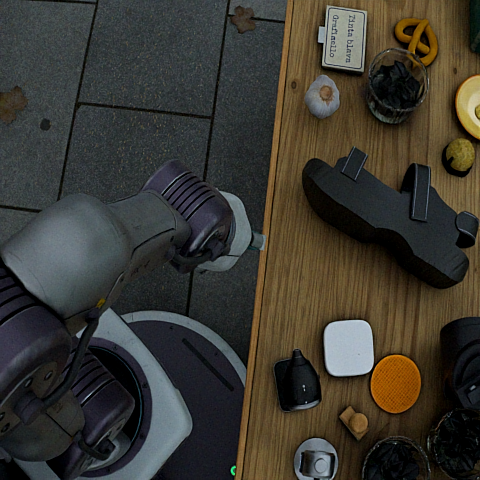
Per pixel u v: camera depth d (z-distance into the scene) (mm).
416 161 1094
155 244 473
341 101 1117
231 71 1933
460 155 1055
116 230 409
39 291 368
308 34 1143
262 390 1027
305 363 851
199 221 529
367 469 955
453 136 1102
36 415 365
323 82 1045
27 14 1989
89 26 1974
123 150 1892
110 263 402
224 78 1929
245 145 1887
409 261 1011
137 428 741
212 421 1507
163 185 536
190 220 529
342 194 972
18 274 366
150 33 1963
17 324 343
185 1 1983
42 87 1937
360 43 1123
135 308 1804
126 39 1961
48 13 1987
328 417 1017
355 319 1045
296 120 1111
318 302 1052
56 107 1923
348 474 999
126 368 765
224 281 1814
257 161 1877
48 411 495
